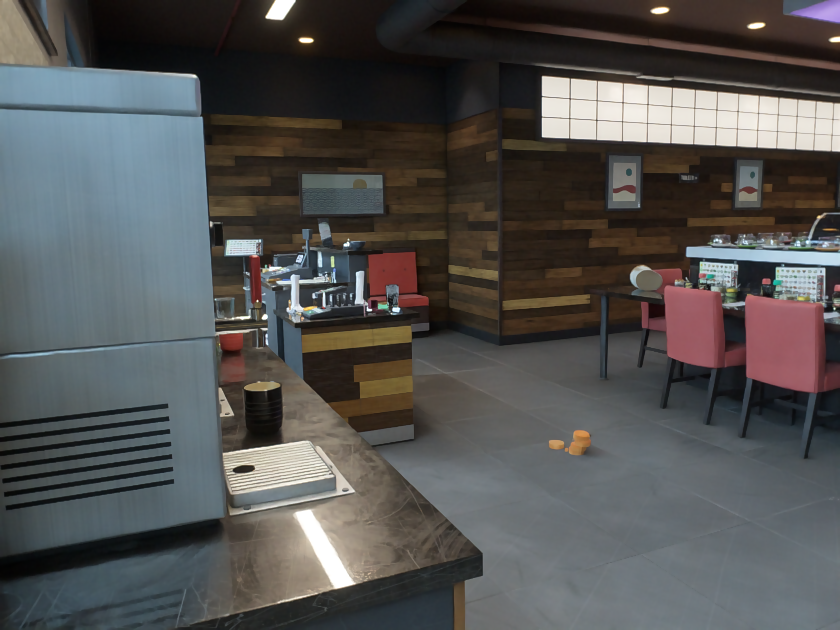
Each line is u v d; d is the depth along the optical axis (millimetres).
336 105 6819
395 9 4626
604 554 2463
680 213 7345
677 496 2961
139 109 725
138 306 748
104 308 734
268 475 932
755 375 3630
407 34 4742
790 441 3643
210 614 636
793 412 3892
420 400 4630
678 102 7077
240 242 6412
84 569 723
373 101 6975
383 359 3647
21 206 689
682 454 3486
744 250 4331
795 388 3410
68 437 734
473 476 3242
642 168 7015
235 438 1162
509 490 3066
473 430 3951
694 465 3325
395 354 3673
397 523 825
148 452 772
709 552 2459
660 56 6117
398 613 724
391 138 7108
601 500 2936
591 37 6135
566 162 6646
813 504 2843
